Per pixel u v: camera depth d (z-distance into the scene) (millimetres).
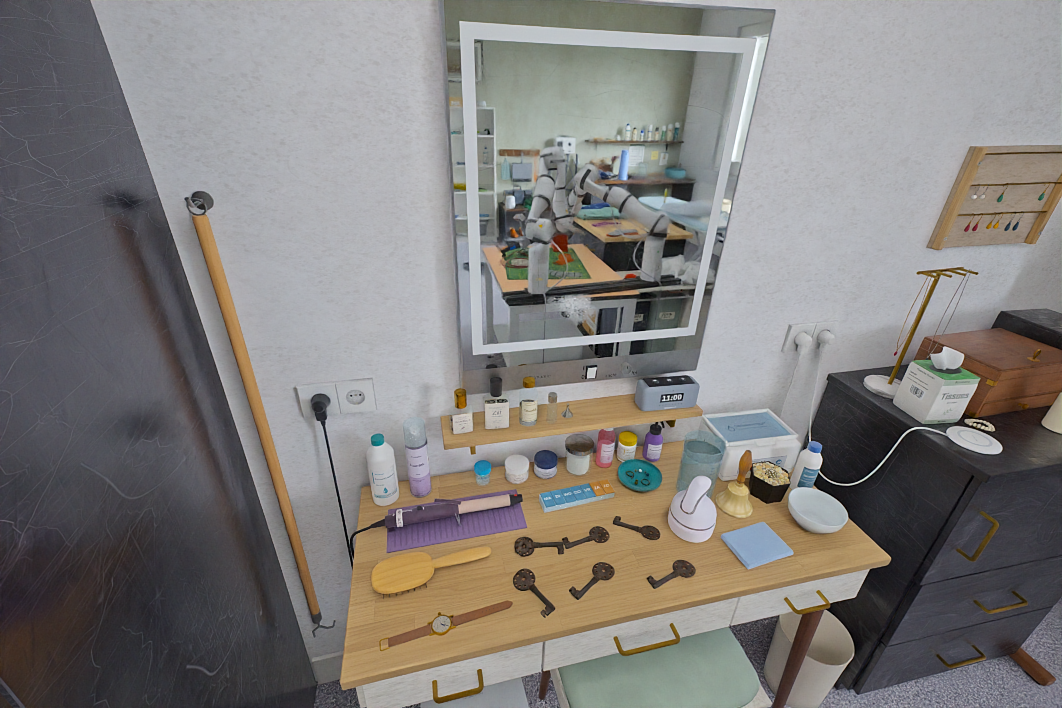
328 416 1070
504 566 971
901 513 1206
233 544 954
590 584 929
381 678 796
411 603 896
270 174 830
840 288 1254
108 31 705
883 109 1050
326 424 1078
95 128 654
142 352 706
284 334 962
